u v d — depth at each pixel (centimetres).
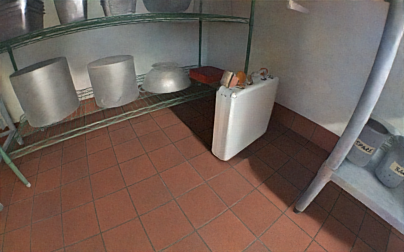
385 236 38.8
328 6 59.8
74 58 93.5
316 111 86.6
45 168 69.3
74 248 41.3
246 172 75.4
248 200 62.8
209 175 74.0
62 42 83.6
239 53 123.1
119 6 76.2
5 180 57.1
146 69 130.4
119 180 69.1
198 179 72.0
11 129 74.1
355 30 54.1
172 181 70.7
